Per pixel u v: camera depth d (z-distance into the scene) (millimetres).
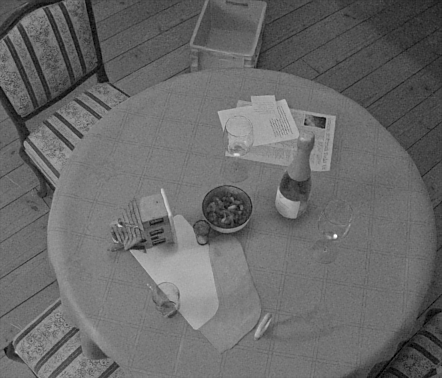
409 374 1610
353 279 1448
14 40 1776
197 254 1476
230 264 1459
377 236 1514
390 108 2743
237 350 1347
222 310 1393
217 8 2889
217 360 1333
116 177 1597
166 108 1730
